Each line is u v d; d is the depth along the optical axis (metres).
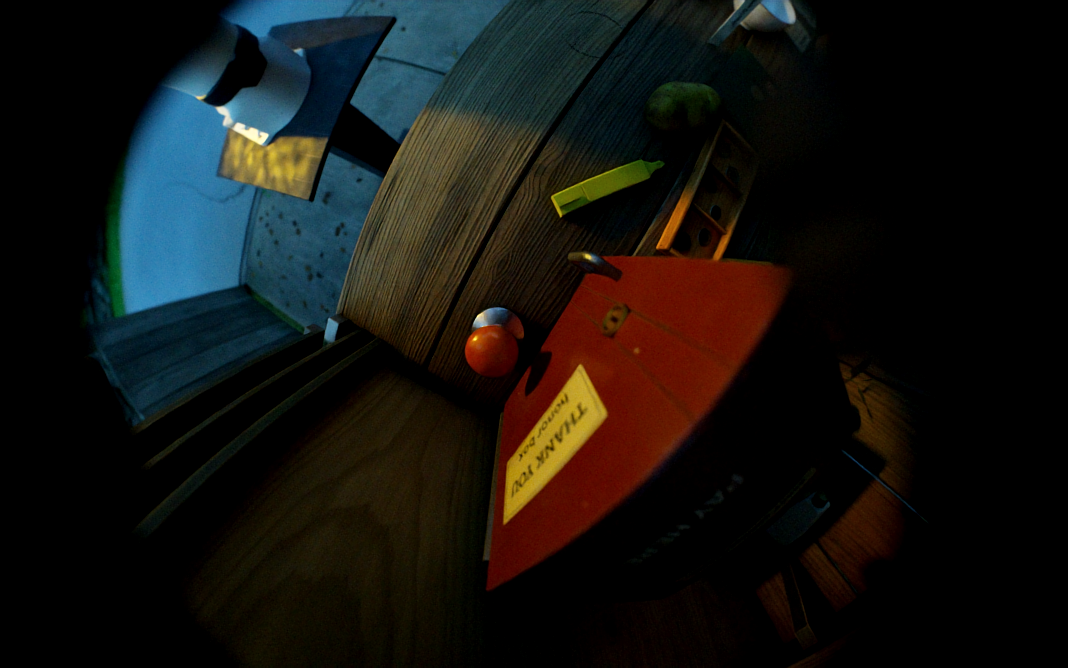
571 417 0.130
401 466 0.183
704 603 0.159
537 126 0.201
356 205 0.946
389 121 0.815
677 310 0.090
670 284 0.102
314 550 0.090
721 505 0.078
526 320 0.271
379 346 0.266
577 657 0.094
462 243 0.242
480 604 0.114
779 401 0.059
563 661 0.090
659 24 0.141
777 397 0.059
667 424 0.069
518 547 0.103
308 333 0.201
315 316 1.123
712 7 0.114
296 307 1.101
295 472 0.120
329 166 0.863
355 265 0.244
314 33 0.156
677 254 0.225
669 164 0.211
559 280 0.256
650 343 0.098
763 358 0.053
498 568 0.106
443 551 0.138
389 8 0.544
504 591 0.100
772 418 0.062
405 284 0.254
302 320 1.128
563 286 0.259
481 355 0.198
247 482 0.091
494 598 0.122
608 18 0.144
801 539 0.172
